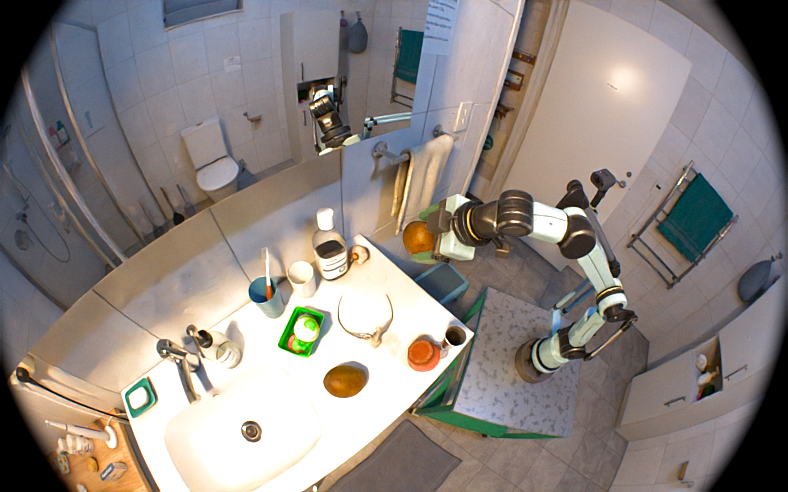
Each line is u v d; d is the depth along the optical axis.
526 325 0.773
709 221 0.618
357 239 0.748
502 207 0.273
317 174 0.503
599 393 1.101
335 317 0.575
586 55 0.875
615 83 0.832
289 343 0.470
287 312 0.566
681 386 0.522
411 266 1.397
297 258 0.624
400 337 0.559
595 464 0.736
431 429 1.035
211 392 0.404
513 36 0.621
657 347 1.171
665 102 0.610
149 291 0.314
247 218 0.431
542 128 1.421
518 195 0.262
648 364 1.165
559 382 0.621
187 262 0.365
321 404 0.432
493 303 0.828
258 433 0.444
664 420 0.519
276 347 0.502
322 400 0.439
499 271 1.793
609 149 1.092
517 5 0.516
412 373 0.502
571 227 0.251
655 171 0.954
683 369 0.585
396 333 0.565
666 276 1.099
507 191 0.272
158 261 0.309
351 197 0.639
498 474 0.831
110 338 0.252
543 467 0.817
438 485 0.802
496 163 2.031
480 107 0.826
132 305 0.287
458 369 1.002
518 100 1.555
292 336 0.483
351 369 0.442
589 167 1.272
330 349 0.520
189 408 0.362
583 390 1.137
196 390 0.383
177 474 0.223
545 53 1.097
